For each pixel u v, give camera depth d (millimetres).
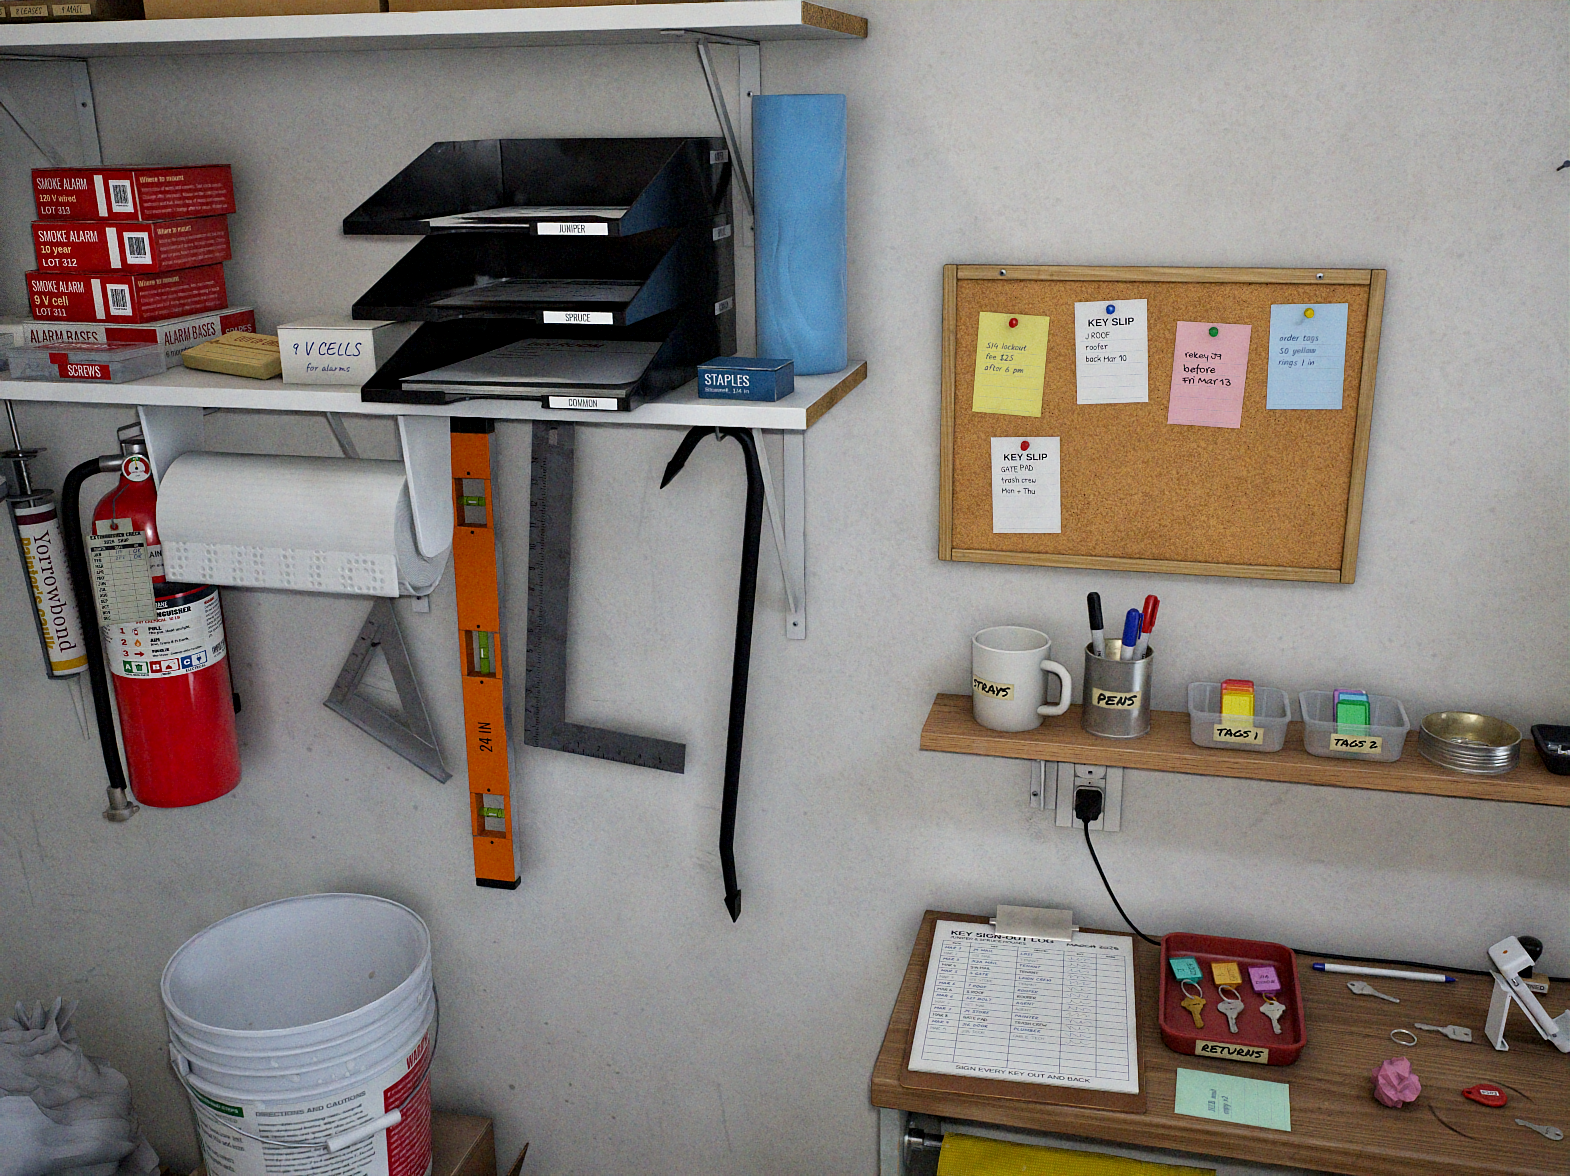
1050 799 1652
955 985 1569
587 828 1812
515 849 1801
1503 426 1428
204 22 1337
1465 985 1567
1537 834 1536
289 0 1336
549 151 1566
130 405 1791
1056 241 1477
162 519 1515
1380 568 1495
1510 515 1451
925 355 1542
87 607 1727
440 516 1519
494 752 1764
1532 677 1491
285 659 1846
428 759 1814
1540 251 1376
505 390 1344
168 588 1697
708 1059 1870
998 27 1432
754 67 1494
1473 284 1398
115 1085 1973
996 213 1483
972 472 1558
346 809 1891
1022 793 1661
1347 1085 1409
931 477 1579
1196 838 1627
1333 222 1411
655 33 1320
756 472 1587
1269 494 1491
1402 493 1469
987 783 1668
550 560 1697
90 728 1952
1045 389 1514
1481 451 1440
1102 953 1625
